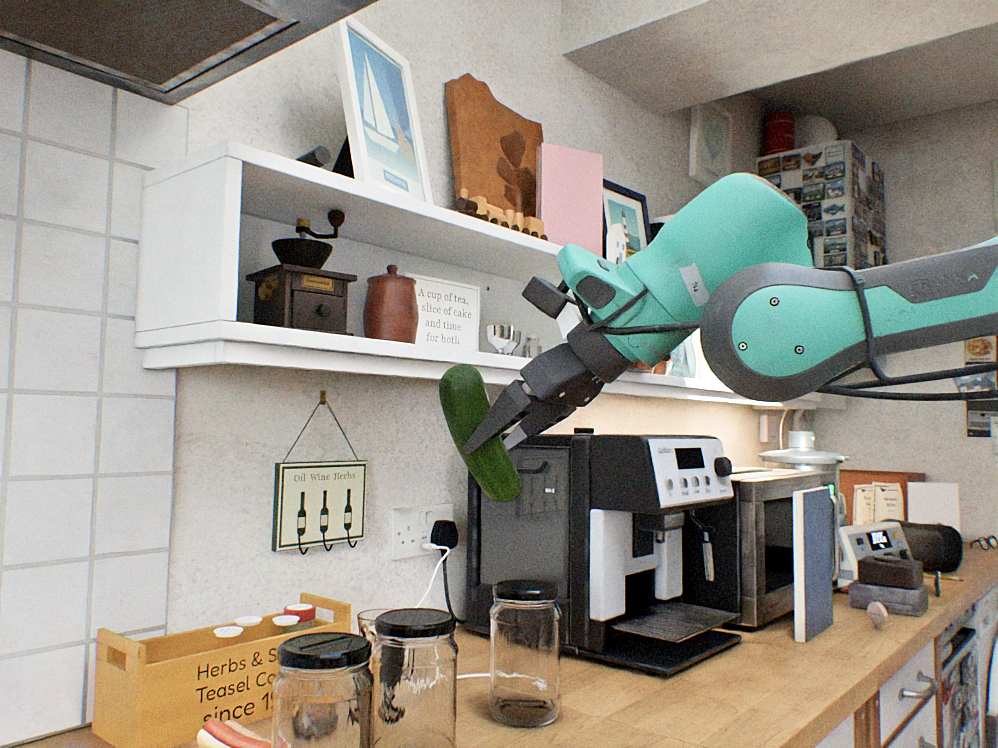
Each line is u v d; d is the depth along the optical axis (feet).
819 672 3.847
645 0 5.327
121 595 3.161
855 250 7.949
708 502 4.186
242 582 3.608
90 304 3.111
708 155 7.540
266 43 2.826
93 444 3.100
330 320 3.327
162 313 3.100
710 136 7.573
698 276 2.105
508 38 5.292
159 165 3.351
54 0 2.571
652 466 3.806
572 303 2.386
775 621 4.869
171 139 3.397
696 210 2.123
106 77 3.121
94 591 3.082
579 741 2.961
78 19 2.690
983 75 8.094
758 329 1.781
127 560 3.185
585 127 5.987
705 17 5.222
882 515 7.836
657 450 3.867
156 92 3.256
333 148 4.109
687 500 3.971
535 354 4.442
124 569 3.174
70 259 3.060
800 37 5.471
